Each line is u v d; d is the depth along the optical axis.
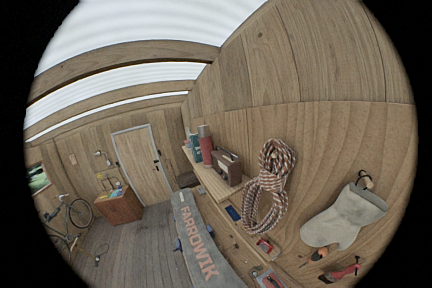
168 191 2.108
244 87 0.353
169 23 0.229
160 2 0.116
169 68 0.633
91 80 0.287
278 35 0.163
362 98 0.067
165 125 1.894
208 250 0.440
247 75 0.320
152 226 1.298
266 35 0.190
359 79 0.060
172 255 0.825
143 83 0.717
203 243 0.495
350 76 0.074
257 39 0.221
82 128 0.871
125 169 1.520
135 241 0.883
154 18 0.175
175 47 0.359
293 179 0.242
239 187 0.386
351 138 0.098
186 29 0.294
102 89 0.458
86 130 0.928
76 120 0.558
